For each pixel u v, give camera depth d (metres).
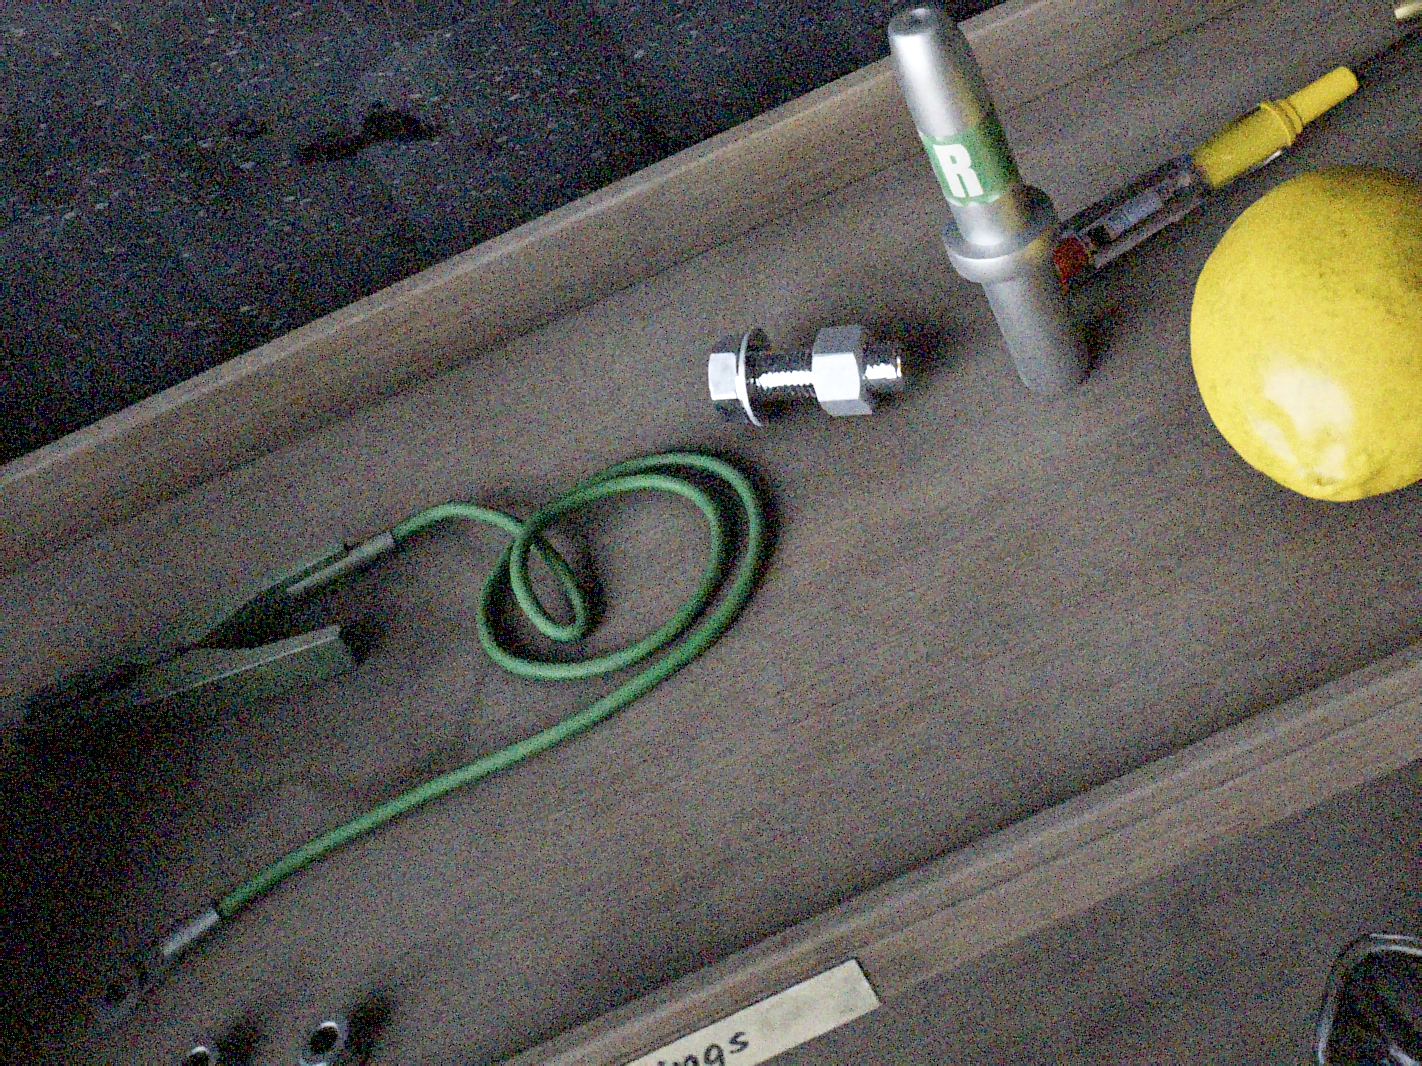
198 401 0.699
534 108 0.737
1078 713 0.495
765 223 0.712
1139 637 0.506
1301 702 0.464
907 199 0.690
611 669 0.562
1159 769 0.464
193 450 0.708
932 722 0.509
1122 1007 0.946
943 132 0.535
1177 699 0.488
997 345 0.613
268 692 0.609
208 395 0.698
